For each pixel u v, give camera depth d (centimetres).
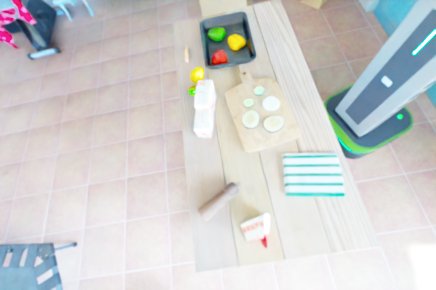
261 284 138.6
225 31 109.4
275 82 92.7
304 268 138.6
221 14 116.2
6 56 265.8
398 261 133.0
